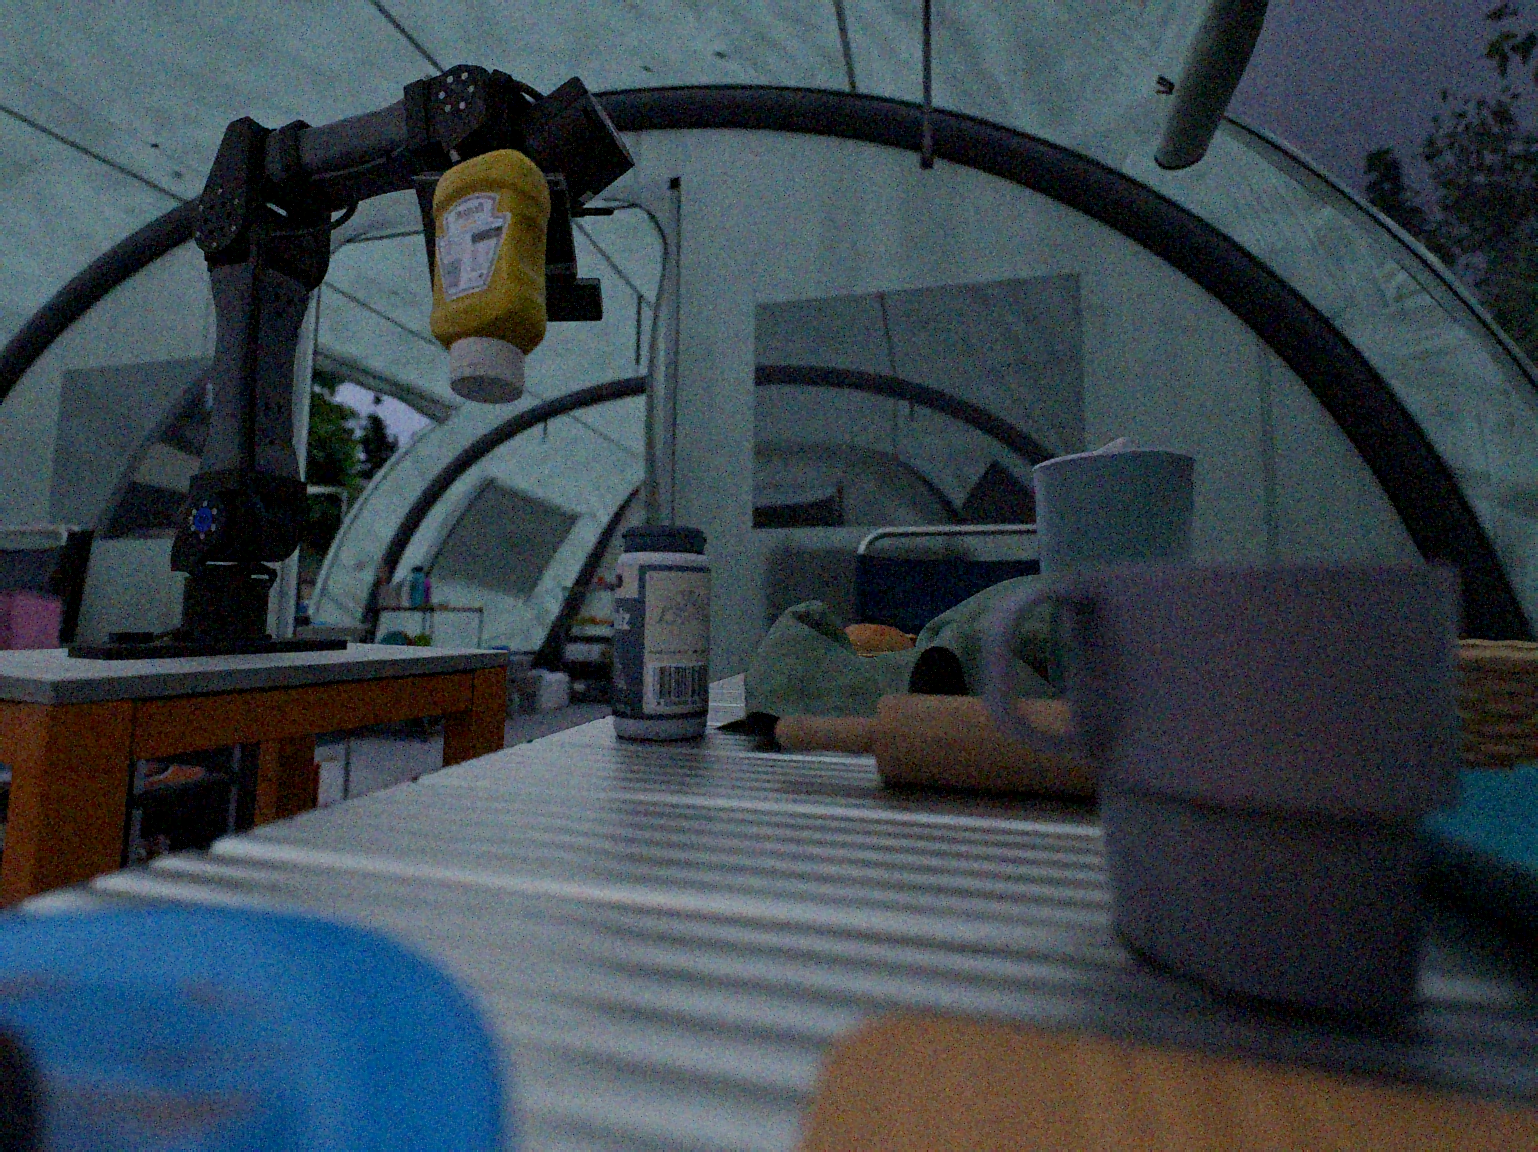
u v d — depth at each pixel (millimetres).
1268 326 1544
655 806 292
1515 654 335
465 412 4315
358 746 3989
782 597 1780
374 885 206
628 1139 109
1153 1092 109
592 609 6448
